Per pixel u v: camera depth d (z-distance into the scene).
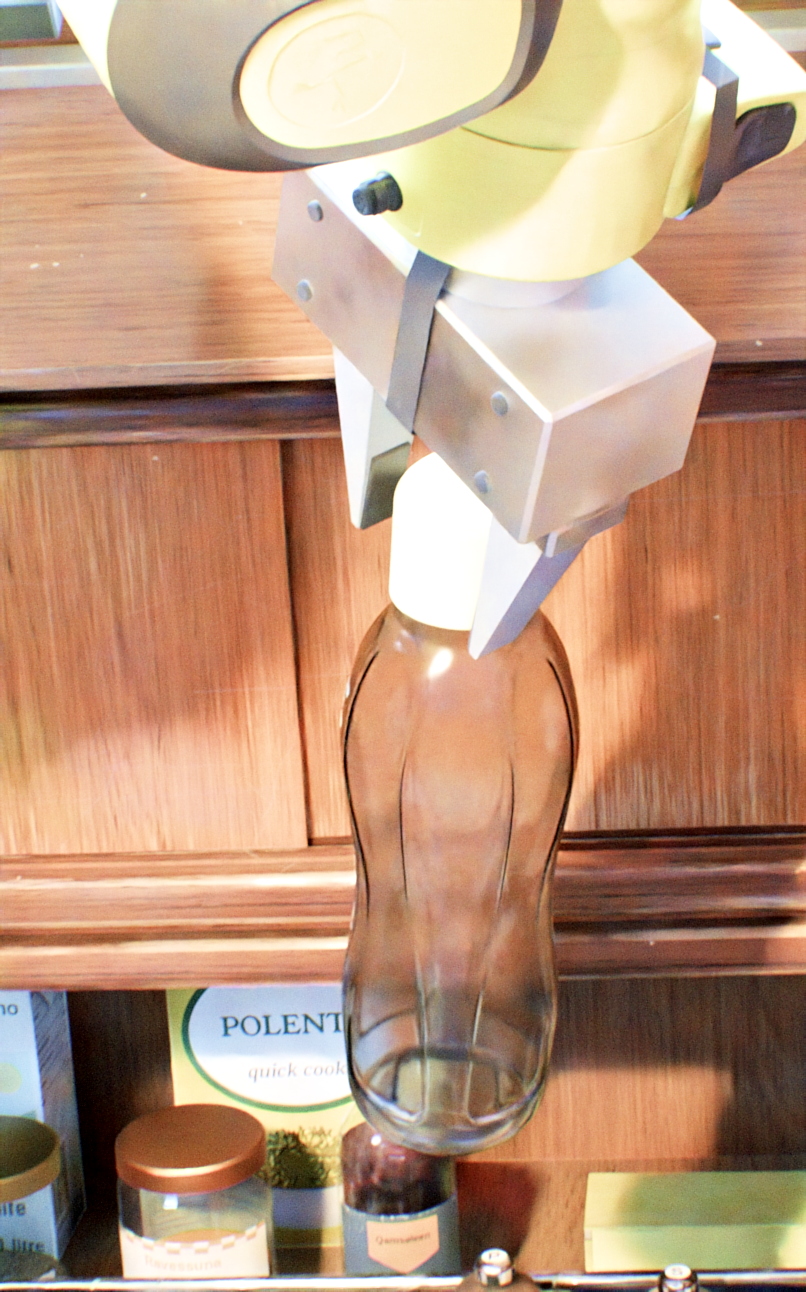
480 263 0.807
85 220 1.078
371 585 1.268
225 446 1.244
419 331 0.851
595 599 1.262
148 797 1.290
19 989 1.289
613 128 0.777
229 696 1.274
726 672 1.267
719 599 1.258
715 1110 1.613
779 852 1.255
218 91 0.699
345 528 1.261
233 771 1.284
